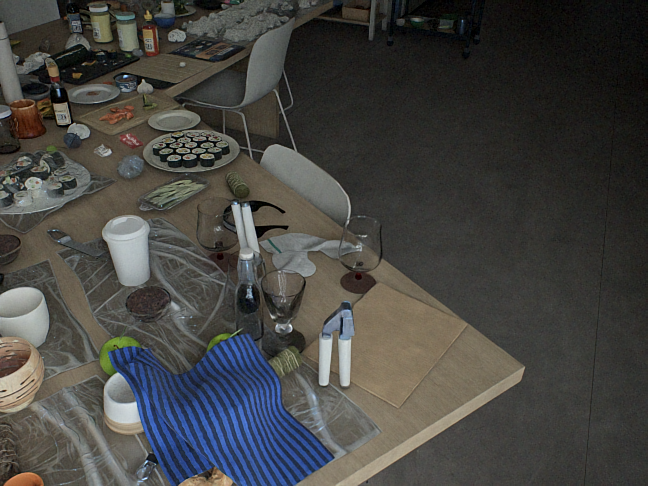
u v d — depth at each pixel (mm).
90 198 1627
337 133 3844
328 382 1103
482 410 2050
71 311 1256
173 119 2051
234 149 1869
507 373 1152
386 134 3856
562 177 3451
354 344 1197
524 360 2250
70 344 1178
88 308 1265
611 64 5172
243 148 3609
